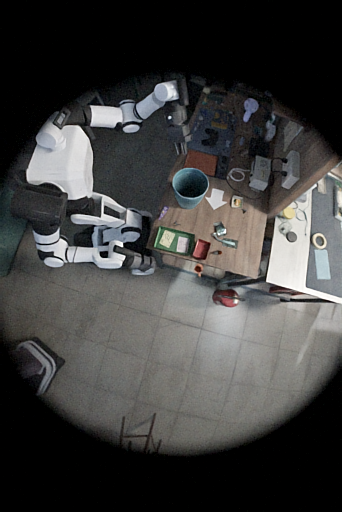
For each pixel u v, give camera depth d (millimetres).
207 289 1634
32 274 1611
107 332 1531
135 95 2080
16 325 1503
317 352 1534
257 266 920
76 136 526
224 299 1279
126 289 1613
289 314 1606
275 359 1520
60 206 473
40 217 461
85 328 1531
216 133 1083
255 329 1572
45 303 1561
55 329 1517
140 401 1418
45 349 1380
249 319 1589
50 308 1554
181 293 1620
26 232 1698
